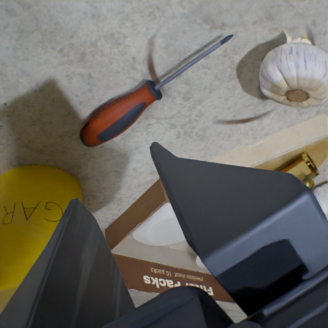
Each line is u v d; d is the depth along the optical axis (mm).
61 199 316
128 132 328
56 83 276
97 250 121
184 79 298
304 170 338
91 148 333
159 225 407
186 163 94
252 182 67
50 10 233
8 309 85
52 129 308
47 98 284
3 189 314
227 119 340
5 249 269
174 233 424
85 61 268
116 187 379
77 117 304
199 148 361
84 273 105
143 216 379
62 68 268
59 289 90
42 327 75
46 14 234
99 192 379
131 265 418
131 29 256
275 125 358
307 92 259
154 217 400
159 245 453
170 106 316
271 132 364
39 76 268
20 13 229
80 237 116
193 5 251
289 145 350
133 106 280
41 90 277
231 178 73
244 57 292
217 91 313
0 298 255
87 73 275
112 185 375
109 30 253
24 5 225
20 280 249
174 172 94
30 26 238
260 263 58
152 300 55
